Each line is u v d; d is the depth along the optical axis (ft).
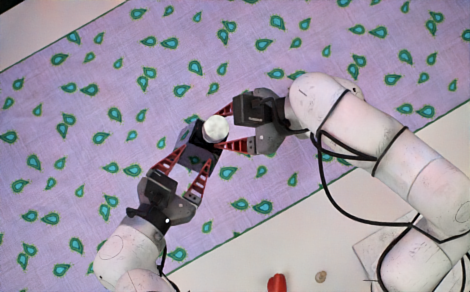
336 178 5.455
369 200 5.440
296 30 5.594
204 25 5.596
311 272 5.374
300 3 5.621
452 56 5.574
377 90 5.538
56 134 5.488
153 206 4.005
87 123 5.499
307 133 4.045
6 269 5.363
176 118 5.506
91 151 5.473
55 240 5.391
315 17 5.607
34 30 5.593
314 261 5.384
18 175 5.449
